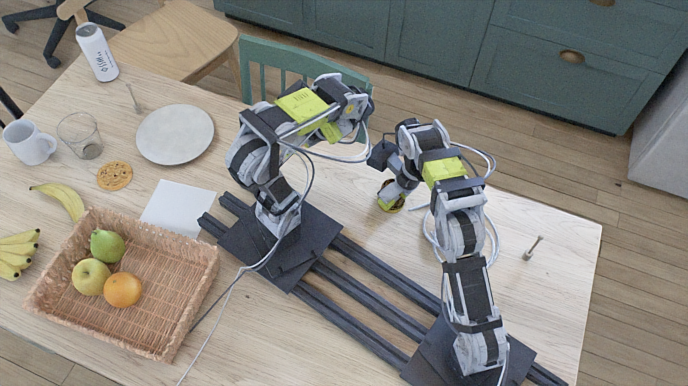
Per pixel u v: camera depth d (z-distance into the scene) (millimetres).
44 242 1252
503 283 1229
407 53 2409
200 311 1174
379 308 1157
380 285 1219
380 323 1171
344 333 1158
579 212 2209
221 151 1405
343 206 1326
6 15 2615
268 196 1094
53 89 1503
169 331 1145
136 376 1097
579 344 1158
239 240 1227
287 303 1190
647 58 1967
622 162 2351
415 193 1352
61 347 1124
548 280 1236
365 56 2619
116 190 1333
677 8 1780
